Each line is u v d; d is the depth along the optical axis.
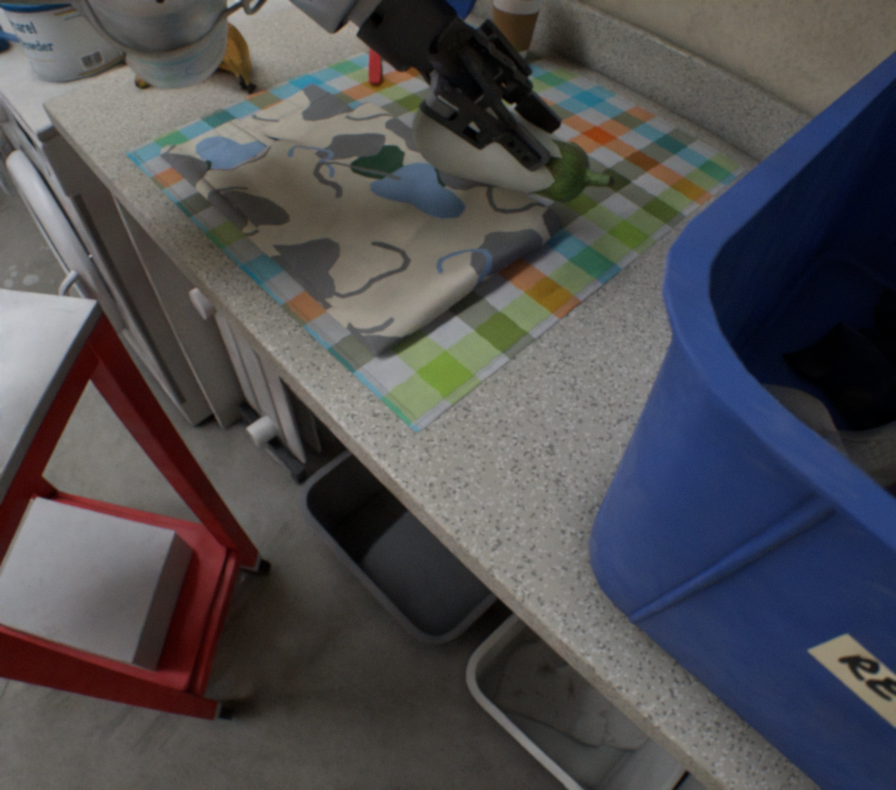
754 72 0.607
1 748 0.965
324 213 0.527
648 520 0.256
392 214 0.522
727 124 0.656
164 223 0.525
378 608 1.205
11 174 0.972
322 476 1.107
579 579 0.365
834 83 0.547
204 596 0.980
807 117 0.582
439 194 0.551
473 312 0.482
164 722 1.033
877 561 0.155
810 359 0.460
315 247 0.501
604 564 0.336
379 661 1.143
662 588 0.284
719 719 0.317
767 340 0.483
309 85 0.654
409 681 1.125
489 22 0.440
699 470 0.203
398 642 1.168
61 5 0.687
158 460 0.743
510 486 0.399
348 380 0.439
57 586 0.866
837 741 0.240
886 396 0.435
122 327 1.176
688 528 0.230
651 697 0.325
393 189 0.549
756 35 0.578
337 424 0.423
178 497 1.307
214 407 1.334
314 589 1.217
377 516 1.315
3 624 0.821
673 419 0.209
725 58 0.622
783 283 0.427
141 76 0.456
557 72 0.733
